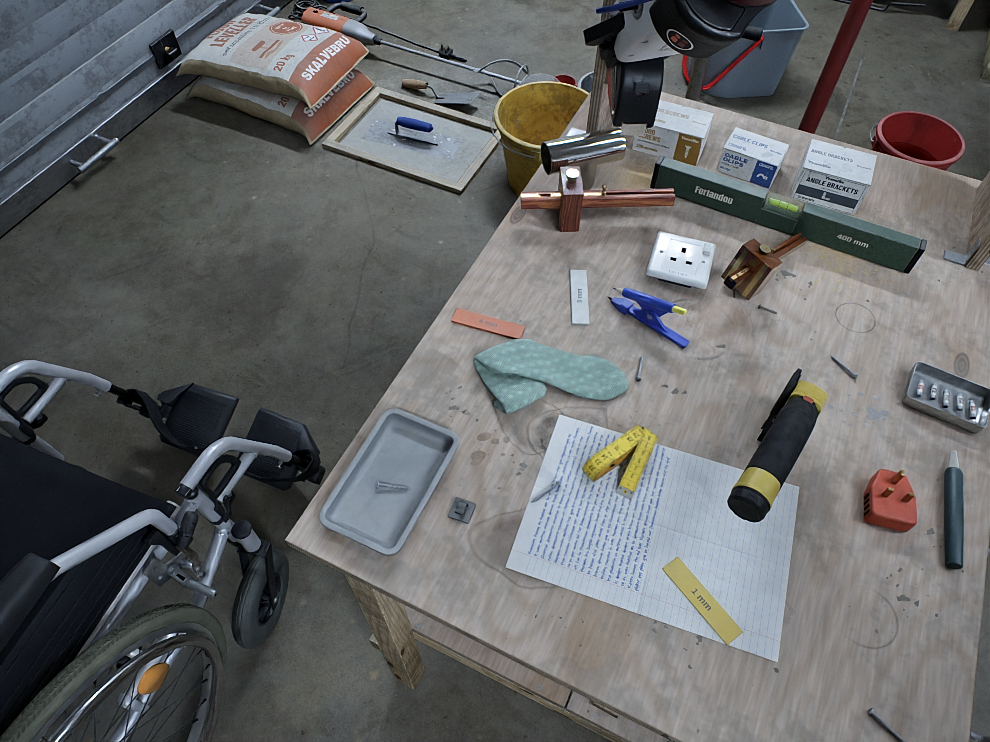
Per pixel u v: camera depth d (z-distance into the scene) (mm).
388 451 880
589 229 1103
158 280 2104
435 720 1440
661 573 797
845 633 762
